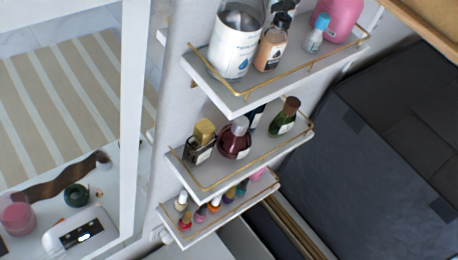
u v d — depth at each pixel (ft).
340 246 4.074
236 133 2.441
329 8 2.081
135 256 3.810
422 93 3.585
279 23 1.701
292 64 2.007
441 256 3.082
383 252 3.599
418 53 3.984
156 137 2.336
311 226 4.349
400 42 4.157
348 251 4.001
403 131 3.217
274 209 4.276
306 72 1.991
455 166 3.094
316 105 3.882
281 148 2.762
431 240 3.105
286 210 4.443
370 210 3.531
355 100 3.328
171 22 1.677
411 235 3.254
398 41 4.079
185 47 1.870
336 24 2.096
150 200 2.994
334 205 3.903
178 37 1.782
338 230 4.001
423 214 3.074
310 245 4.102
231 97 1.780
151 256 3.885
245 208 3.314
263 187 3.473
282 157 4.530
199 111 2.435
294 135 2.859
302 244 4.108
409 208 3.165
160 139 2.385
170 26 1.692
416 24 2.499
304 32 2.202
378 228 3.535
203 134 2.239
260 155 2.689
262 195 3.421
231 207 3.290
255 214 4.400
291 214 4.418
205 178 2.493
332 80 3.626
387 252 3.557
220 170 2.551
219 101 1.772
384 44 3.838
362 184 3.489
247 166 2.519
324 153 3.730
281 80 1.916
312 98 3.641
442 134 3.270
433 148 3.168
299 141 2.834
